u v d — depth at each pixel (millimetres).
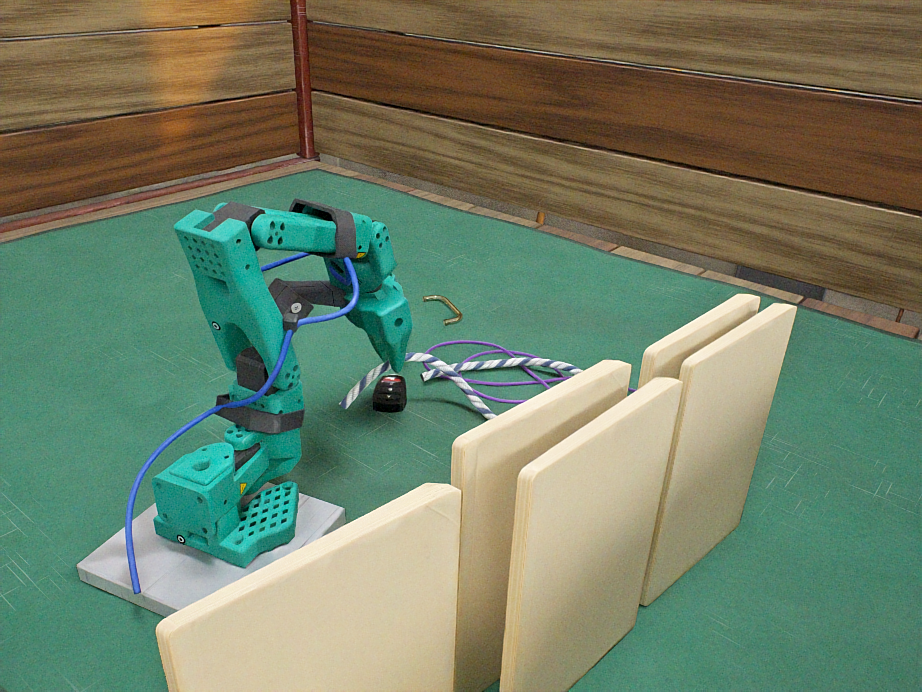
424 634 390
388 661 379
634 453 447
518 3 1223
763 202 1091
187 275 1098
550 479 385
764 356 553
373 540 335
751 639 555
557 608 450
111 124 1312
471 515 421
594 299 1070
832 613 579
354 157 1585
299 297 665
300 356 900
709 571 613
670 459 511
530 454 438
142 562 578
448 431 774
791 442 777
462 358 909
